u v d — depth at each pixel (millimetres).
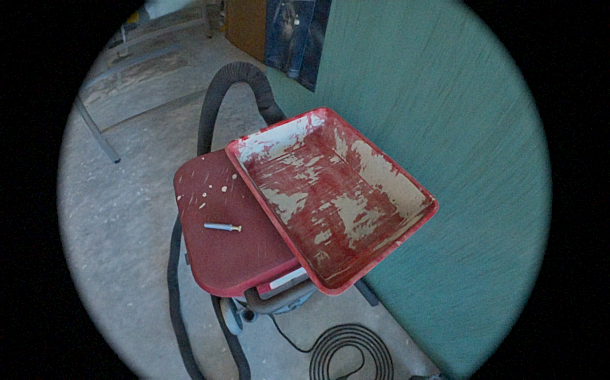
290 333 761
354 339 758
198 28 2503
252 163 471
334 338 758
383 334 770
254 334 751
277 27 586
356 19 411
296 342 744
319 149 525
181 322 726
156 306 773
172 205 1035
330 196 447
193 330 740
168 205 1033
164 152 1234
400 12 338
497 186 337
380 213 429
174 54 2031
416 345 747
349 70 486
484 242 394
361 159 463
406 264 610
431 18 305
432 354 675
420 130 415
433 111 378
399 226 411
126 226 952
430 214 348
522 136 276
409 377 683
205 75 1769
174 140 1295
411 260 587
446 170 405
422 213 379
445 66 326
